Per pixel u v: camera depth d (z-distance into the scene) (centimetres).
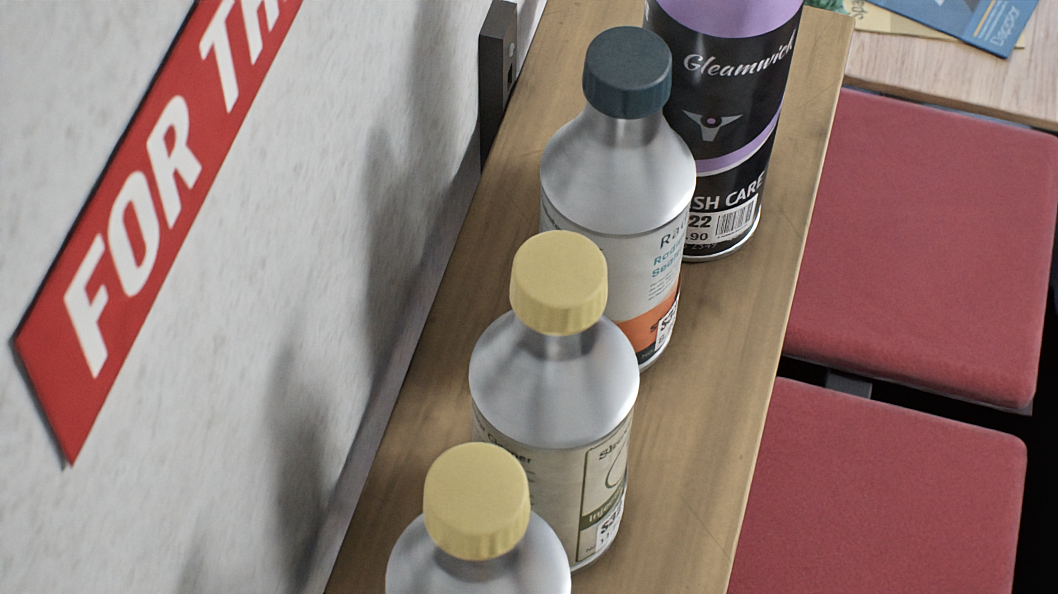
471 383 60.1
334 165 58.9
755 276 76.5
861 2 253.7
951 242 224.3
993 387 212.3
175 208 44.0
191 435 50.4
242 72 46.7
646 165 63.1
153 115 41.0
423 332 74.3
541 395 57.8
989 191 229.4
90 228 38.9
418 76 68.2
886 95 246.9
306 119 54.4
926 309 217.9
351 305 66.2
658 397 72.7
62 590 43.0
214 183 47.1
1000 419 260.1
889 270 221.4
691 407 72.4
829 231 224.8
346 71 57.6
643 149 62.7
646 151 62.8
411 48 66.0
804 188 79.5
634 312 69.0
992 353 214.2
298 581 68.3
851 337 215.2
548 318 54.7
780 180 79.7
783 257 77.1
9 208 35.0
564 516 63.3
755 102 68.2
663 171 63.7
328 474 69.0
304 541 67.7
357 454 73.6
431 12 67.8
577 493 62.0
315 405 64.2
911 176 230.6
